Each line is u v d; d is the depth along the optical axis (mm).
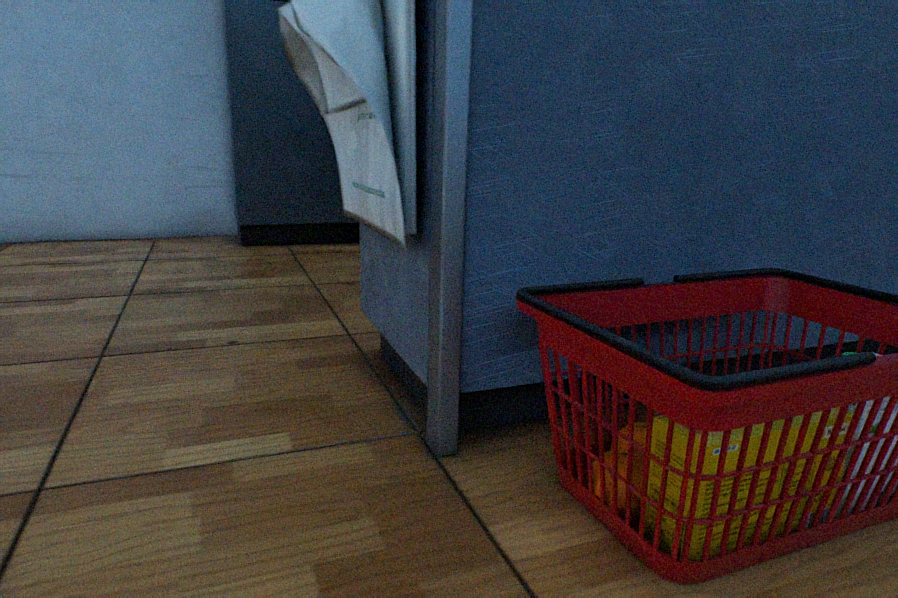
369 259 1050
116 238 2252
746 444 508
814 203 921
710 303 815
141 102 2175
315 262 1943
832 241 955
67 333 1215
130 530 626
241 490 700
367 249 1059
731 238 880
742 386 465
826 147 902
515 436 844
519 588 559
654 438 597
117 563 578
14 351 1111
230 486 708
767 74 831
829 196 929
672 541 584
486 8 673
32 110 2067
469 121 697
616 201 795
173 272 1756
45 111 2081
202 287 1598
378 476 736
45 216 2155
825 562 606
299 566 580
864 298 746
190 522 641
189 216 2322
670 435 513
